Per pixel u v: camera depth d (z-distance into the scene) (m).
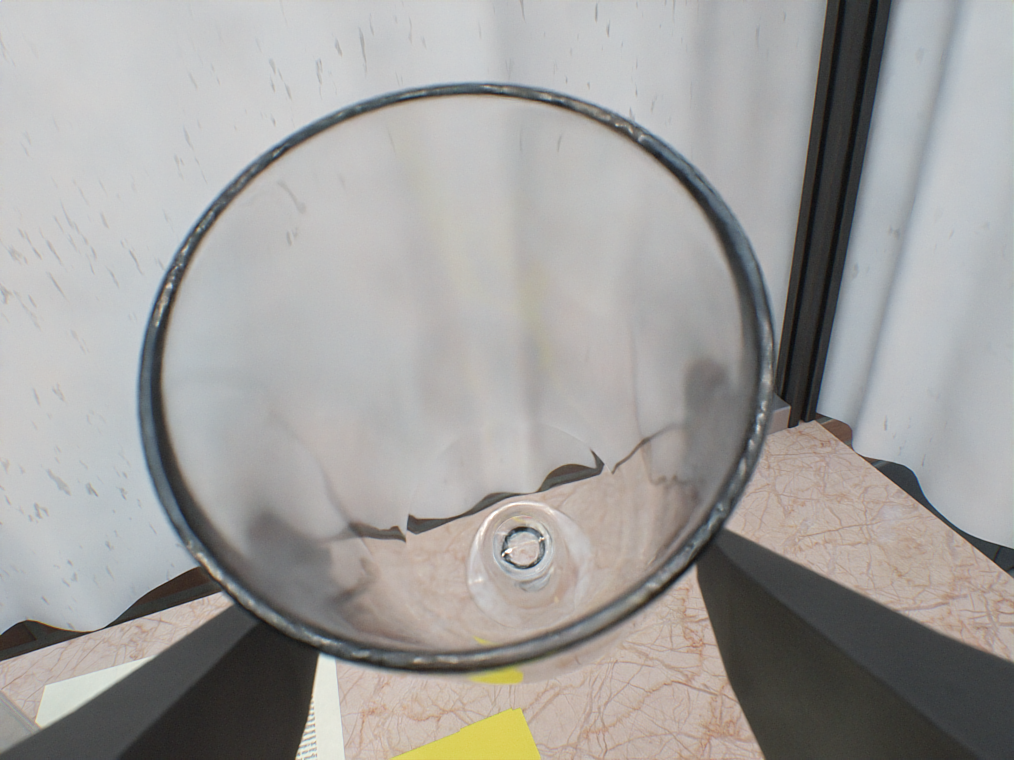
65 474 0.463
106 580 0.508
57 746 0.056
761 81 0.500
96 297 0.415
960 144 0.432
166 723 0.060
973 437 0.479
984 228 0.446
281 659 0.081
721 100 0.494
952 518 0.514
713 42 0.467
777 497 0.559
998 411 0.453
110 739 0.056
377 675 0.460
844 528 0.524
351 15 0.374
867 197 0.520
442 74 0.413
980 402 0.467
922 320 0.503
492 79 0.411
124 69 0.349
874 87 0.468
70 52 0.340
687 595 0.489
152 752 0.058
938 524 0.517
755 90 0.502
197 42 0.365
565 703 0.430
